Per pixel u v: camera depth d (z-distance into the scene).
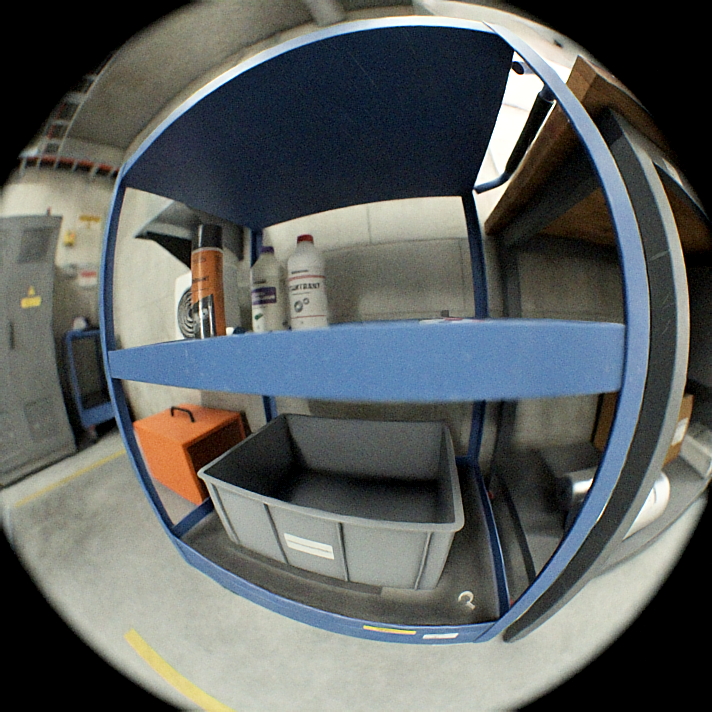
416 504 0.437
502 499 0.596
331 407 0.754
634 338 0.065
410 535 0.220
